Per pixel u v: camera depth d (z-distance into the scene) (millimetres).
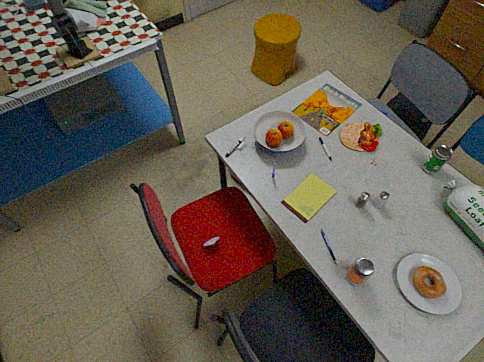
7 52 1640
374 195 1361
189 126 2546
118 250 2028
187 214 1646
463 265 1207
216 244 1517
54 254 2025
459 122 2514
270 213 1325
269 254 1539
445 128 1750
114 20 1773
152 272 1953
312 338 1350
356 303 1141
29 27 1744
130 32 1718
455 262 1212
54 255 2022
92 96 2234
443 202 1340
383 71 2827
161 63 1842
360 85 2745
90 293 1899
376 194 1363
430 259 1204
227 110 2627
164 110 2323
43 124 2269
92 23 1689
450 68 1625
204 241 1571
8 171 2071
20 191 1994
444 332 1094
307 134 1537
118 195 2232
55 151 2147
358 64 2881
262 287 1895
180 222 1623
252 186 1394
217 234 1592
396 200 1347
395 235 1269
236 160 1466
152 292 1893
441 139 2433
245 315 1398
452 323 1108
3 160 2115
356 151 1480
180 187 2257
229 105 2656
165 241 1217
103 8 1767
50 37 1700
